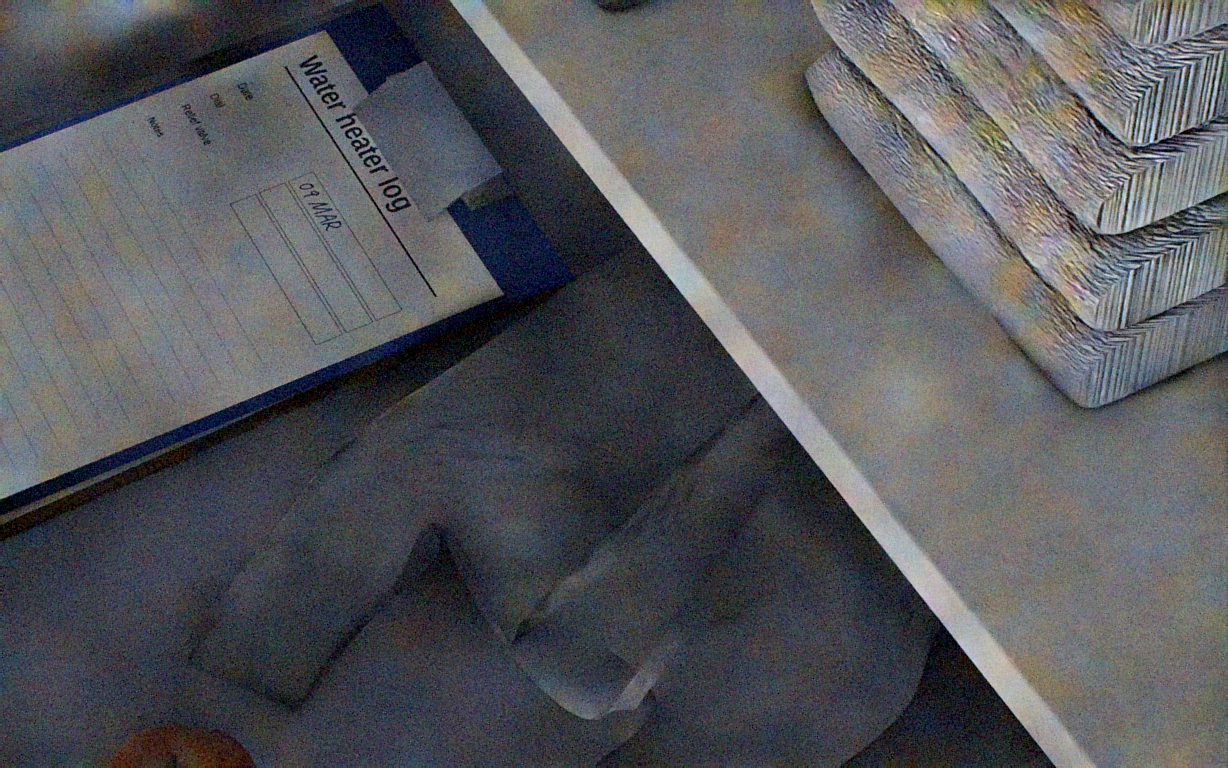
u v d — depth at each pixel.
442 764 1.388
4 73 1.684
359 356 1.526
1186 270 0.860
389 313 1.543
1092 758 0.816
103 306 1.553
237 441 1.511
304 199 1.595
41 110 1.716
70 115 1.661
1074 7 0.812
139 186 1.606
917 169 0.921
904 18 0.909
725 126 0.972
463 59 1.689
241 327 1.541
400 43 1.667
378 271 1.562
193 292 1.557
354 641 1.432
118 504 1.485
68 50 1.697
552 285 1.552
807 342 0.913
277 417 1.520
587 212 1.613
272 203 1.594
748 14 1.006
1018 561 0.859
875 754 1.391
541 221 1.609
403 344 1.530
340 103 1.639
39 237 1.585
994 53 0.854
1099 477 0.879
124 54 1.719
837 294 0.925
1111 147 0.825
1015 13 0.829
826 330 0.916
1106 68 0.802
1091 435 0.889
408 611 1.444
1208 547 0.863
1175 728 0.823
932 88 0.896
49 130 1.635
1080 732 0.822
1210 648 0.840
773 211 0.948
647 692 1.414
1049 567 0.858
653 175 0.958
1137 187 0.828
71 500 1.483
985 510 0.871
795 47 0.996
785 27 1.002
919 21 0.879
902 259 0.935
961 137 0.886
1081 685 0.832
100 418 1.506
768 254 0.936
